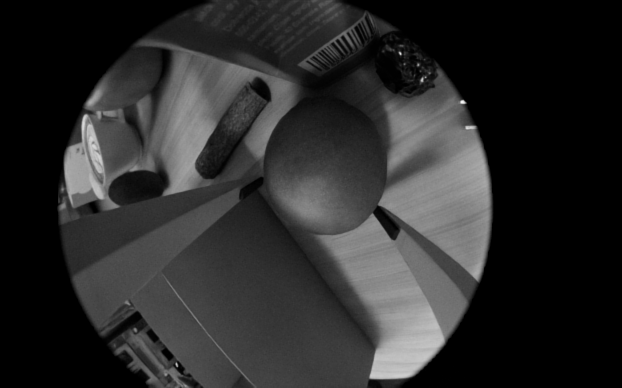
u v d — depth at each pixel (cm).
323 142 7.0
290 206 8.4
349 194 7.3
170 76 17.3
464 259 10.1
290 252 15.7
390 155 10.6
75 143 29.8
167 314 24.0
